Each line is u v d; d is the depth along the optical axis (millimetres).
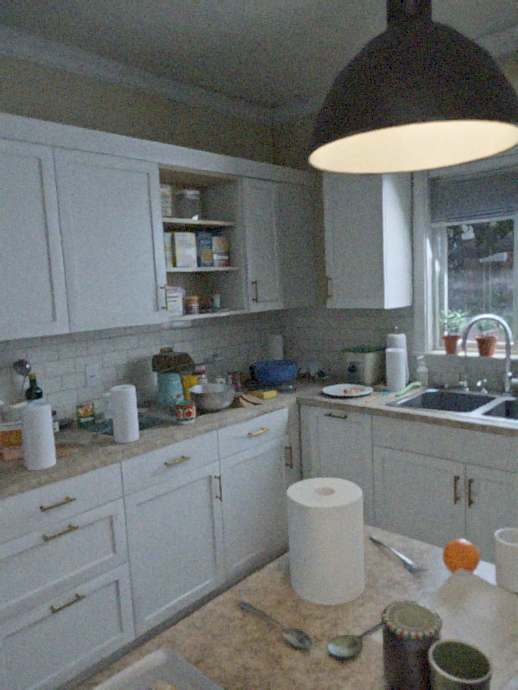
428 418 2364
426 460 2406
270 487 2775
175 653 890
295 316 3616
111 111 2686
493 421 2219
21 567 1821
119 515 2092
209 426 2414
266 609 1028
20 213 2063
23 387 2347
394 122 546
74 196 2223
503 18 2382
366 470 2633
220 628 979
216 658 902
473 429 2232
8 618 1789
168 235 2698
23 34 2285
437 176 2854
